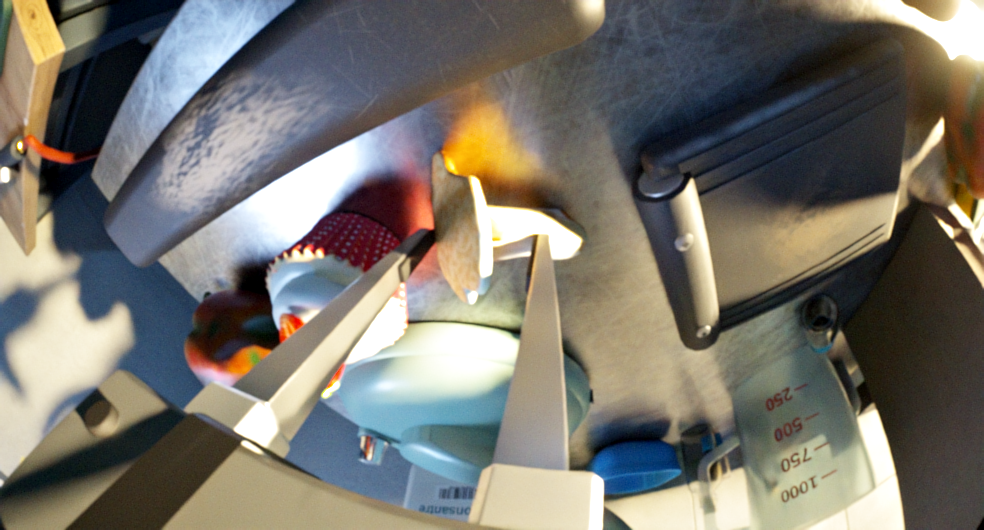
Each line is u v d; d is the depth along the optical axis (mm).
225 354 169
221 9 111
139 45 736
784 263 140
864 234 120
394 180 157
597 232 162
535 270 106
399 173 154
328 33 88
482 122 136
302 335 79
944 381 63
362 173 156
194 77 130
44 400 320
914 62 67
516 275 184
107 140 155
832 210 115
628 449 298
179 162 119
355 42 89
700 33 102
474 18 83
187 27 115
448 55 90
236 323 178
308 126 107
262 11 113
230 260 206
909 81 74
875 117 84
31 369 316
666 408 272
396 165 152
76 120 536
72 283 480
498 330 211
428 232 140
